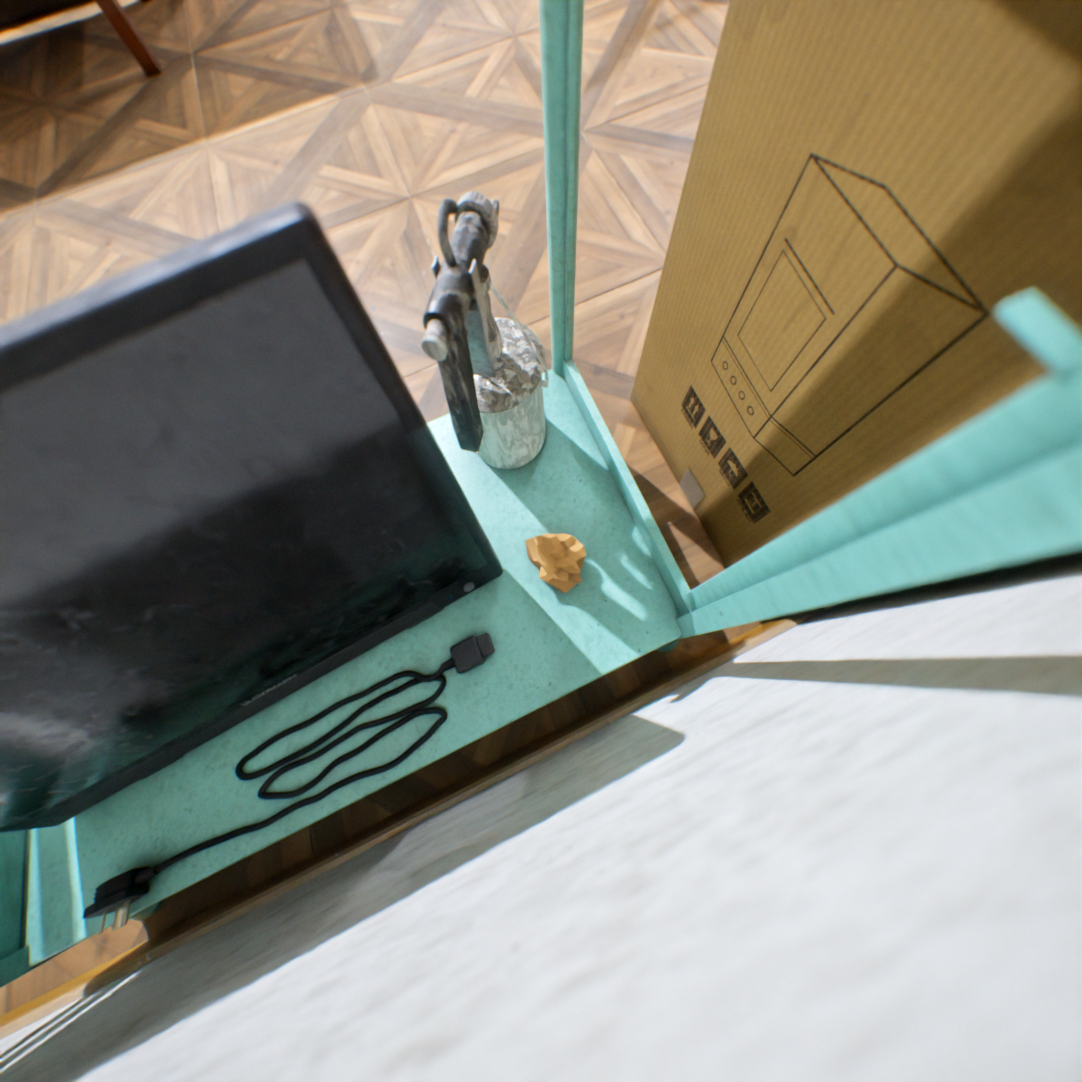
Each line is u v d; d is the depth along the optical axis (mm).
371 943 206
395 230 860
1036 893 80
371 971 179
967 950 77
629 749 321
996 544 118
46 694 263
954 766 126
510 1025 112
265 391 190
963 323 218
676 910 124
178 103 1072
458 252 275
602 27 1059
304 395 200
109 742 333
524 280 791
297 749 419
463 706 422
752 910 110
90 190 975
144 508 204
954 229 207
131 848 400
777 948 96
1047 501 104
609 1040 94
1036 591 230
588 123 935
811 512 380
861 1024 73
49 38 1235
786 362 341
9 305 863
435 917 200
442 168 917
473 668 434
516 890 186
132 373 162
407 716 417
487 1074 101
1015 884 84
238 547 249
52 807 366
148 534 215
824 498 359
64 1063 254
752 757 201
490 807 357
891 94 212
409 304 790
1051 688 140
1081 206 167
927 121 202
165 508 209
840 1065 69
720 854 140
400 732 418
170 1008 257
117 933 491
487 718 417
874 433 291
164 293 150
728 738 241
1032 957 71
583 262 796
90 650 254
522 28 1082
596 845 191
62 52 1202
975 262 204
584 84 984
